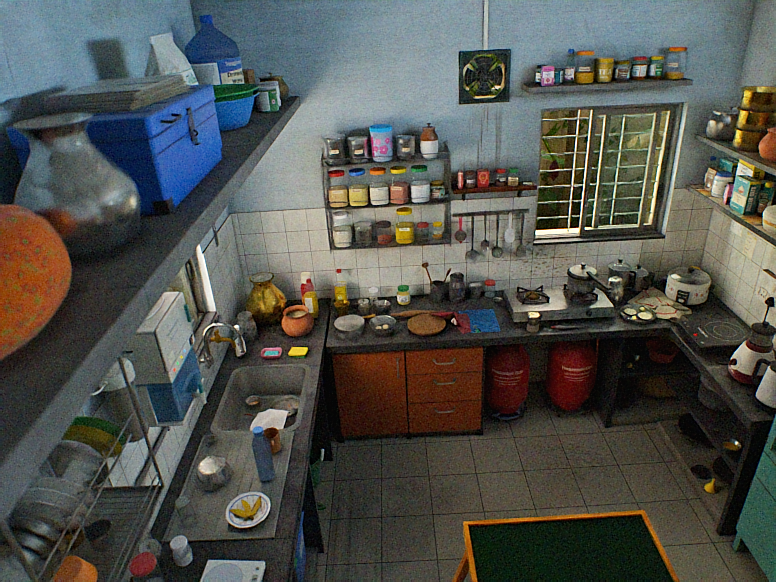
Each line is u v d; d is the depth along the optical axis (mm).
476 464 3582
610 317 3525
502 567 2241
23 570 1223
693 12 3122
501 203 3630
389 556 3020
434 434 3831
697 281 3498
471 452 3678
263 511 2279
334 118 3377
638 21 3143
